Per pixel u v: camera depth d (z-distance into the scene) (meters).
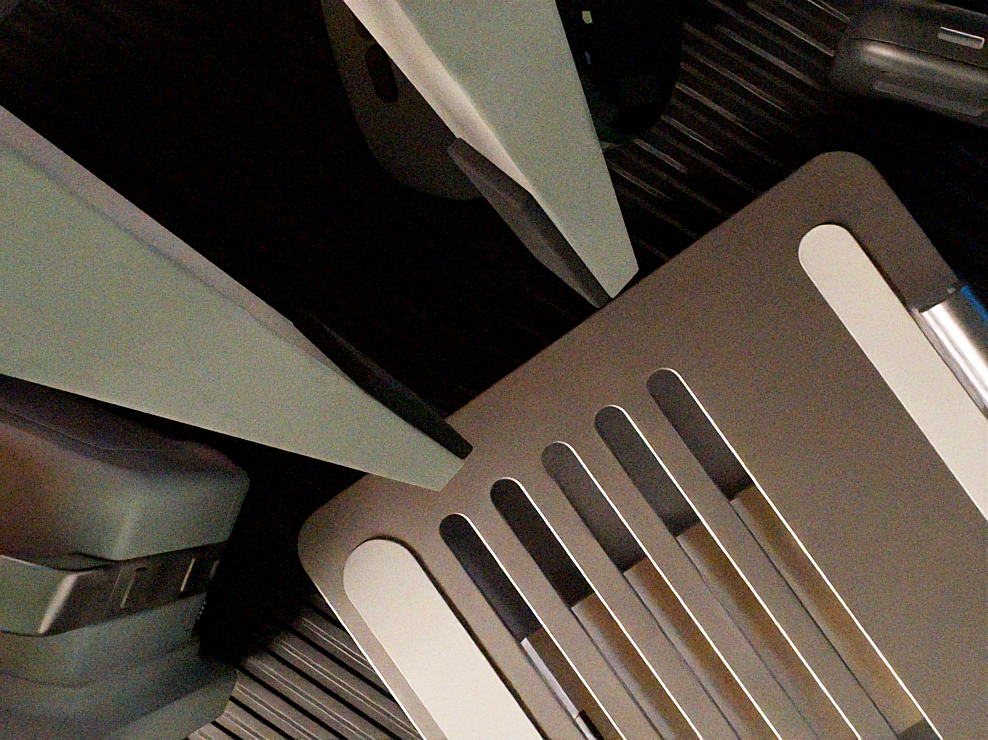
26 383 0.407
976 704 0.356
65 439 0.326
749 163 0.394
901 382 0.353
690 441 0.385
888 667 0.367
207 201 0.420
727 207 0.396
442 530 0.397
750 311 0.359
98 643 0.327
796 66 0.390
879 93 0.358
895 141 0.387
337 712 0.424
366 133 0.391
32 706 0.309
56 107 0.425
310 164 0.414
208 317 0.134
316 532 0.381
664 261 0.399
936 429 0.352
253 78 0.415
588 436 0.367
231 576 0.426
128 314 0.126
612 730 0.380
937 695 0.357
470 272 0.409
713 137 0.395
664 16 0.375
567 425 0.368
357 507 0.379
